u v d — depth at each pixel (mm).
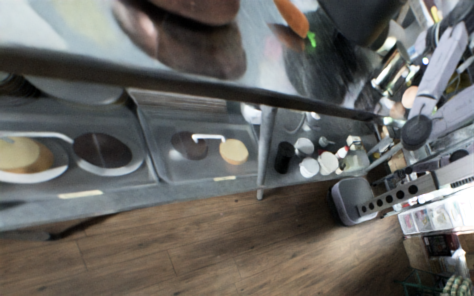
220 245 951
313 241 1304
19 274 561
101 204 534
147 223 788
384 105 558
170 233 832
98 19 189
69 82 485
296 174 994
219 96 283
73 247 644
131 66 202
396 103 615
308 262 1249
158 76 221
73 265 637
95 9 188
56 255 616
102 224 701
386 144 1234
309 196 1353
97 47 185
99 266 677
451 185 1219
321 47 425
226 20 262
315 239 1317
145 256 765
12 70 162
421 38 437
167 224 831
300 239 1245
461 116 401
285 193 1239
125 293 707
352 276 1462
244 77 288
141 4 216
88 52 180
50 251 609
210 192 727
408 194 861
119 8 202
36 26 159
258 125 908
